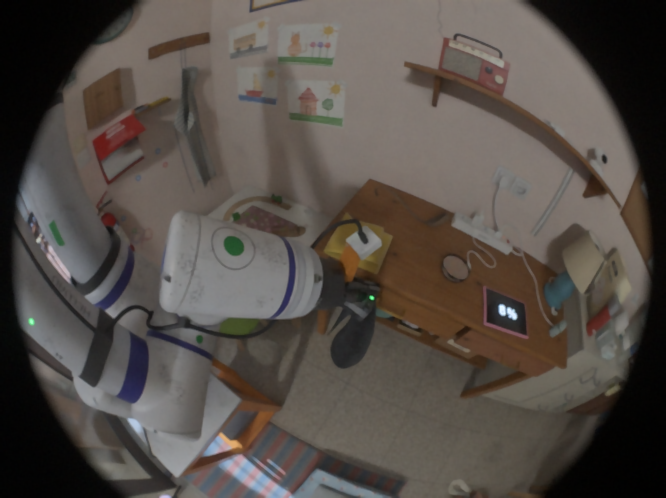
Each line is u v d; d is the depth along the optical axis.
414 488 0.676
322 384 1.114
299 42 0.632
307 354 1.223
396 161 0.858
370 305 0.323
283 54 0.699
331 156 0.999
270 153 1.164
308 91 0.802
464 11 0.269
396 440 0.905
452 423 0.943
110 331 0.125
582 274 0.396
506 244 0.714
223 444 0.806
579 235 0.523
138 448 0.552
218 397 0.423
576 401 0.575
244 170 1.374
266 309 0.216
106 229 0.250
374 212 0.819
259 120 1.030
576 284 0.421
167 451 0.283
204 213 1.451
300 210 1.290
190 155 1.108
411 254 0.698
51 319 0.054
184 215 0.166
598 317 0.346
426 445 0.868
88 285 0.194
